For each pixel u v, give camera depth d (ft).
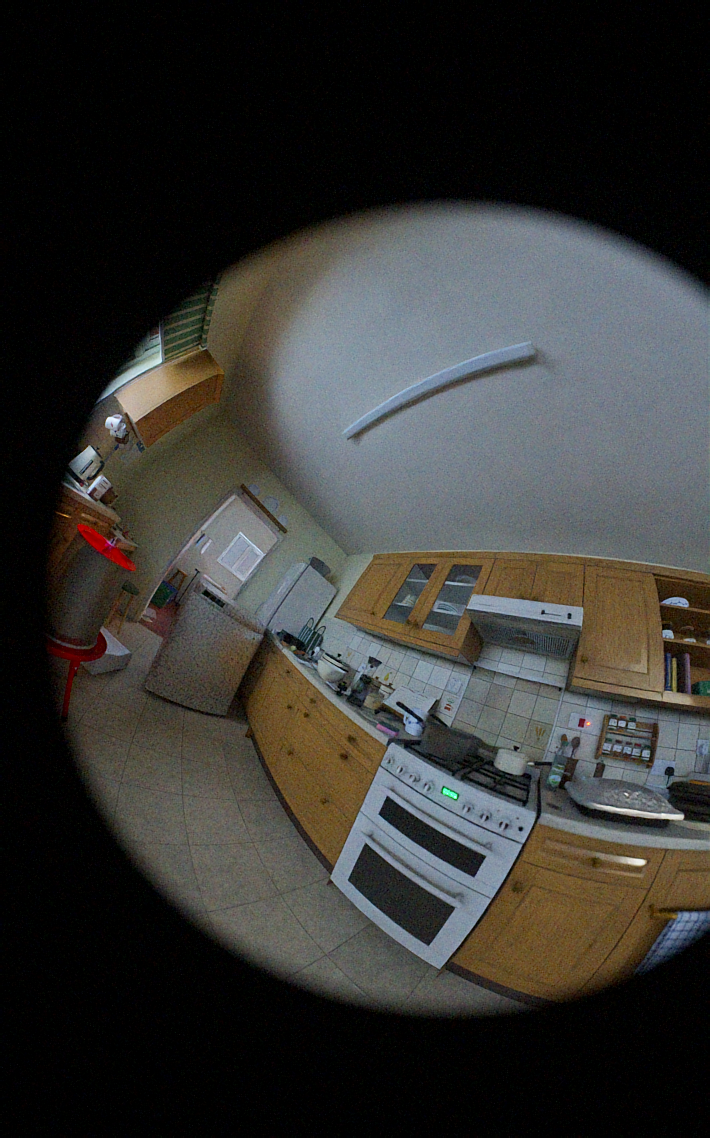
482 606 3.593
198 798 1.094
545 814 1.336
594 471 3.153
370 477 5.465
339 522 8.203
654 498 2.864
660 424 1.744
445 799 1.737
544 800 1.696
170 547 3.382
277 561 7.524
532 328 1.396
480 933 0.632
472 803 1.636
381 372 2.610
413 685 4.827
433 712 4.272
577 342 1.346
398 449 4.364
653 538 3.563
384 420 3.686
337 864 1.381
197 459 3.319
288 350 1.923
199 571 7.358
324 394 3.141
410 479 5.145
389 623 4.822
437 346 2.022
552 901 0.736
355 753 2.420
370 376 2.706
